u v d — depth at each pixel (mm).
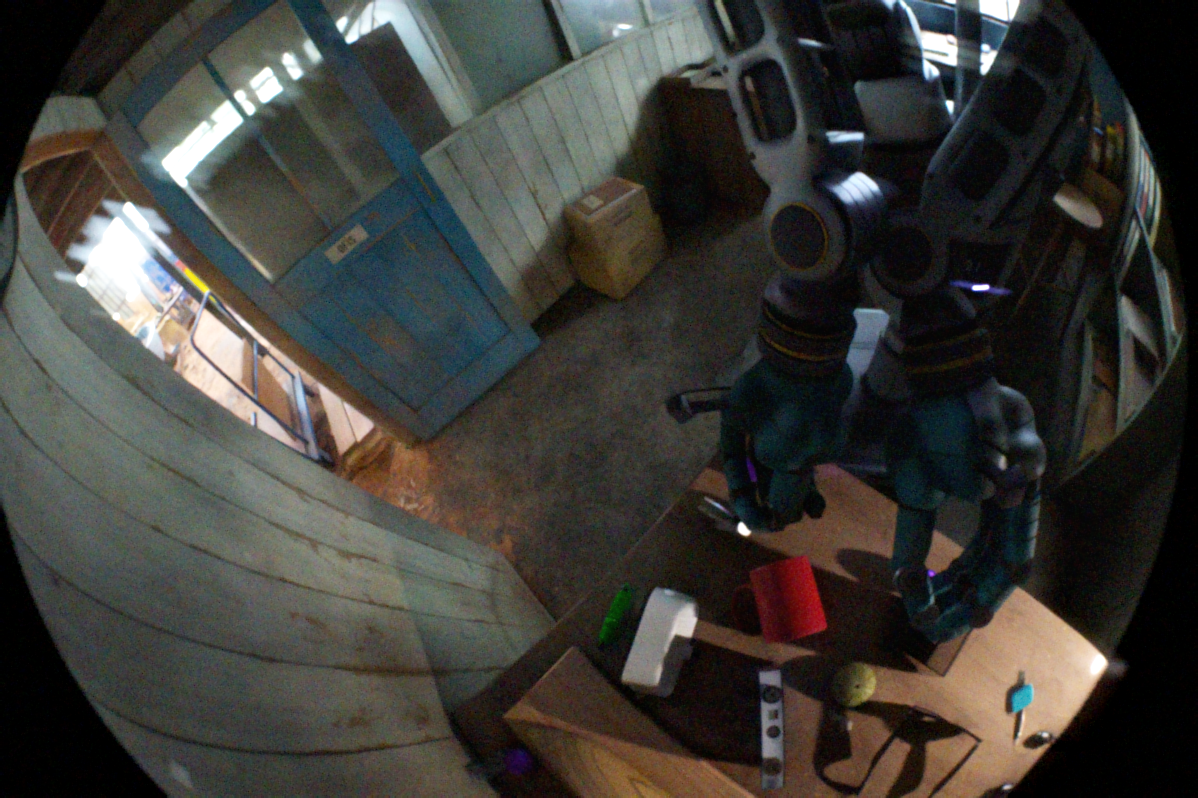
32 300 187
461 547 1215
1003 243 472
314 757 244
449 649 668
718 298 1934
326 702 334
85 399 272
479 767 411
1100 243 1070
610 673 475
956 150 200
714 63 1896
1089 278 1096
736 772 338
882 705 321
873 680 336
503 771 414
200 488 426
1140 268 483
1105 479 569
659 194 2455
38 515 110
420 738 397
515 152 1718
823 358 286
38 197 421
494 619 949
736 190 2244
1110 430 633
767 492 411
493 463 1812
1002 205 183
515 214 1881
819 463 322
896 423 294
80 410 254
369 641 508
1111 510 546
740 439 431
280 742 227
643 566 556
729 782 324
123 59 517
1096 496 621
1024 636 264
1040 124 132
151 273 8050
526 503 1634
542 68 1669
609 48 1702
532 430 1849
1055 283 1208
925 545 268
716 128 1992
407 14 1202
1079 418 830
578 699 451
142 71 566
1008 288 1333
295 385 2550
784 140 222
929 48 1215
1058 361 1046
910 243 250
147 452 357
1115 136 556
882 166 556
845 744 309
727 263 2054
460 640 730
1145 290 484
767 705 326
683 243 2266
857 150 225
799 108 200
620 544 1405
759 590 430
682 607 453
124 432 328
